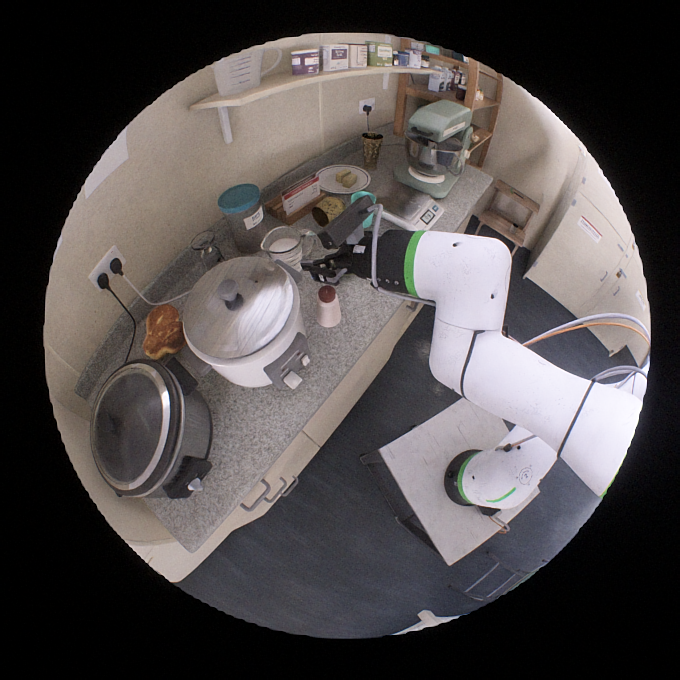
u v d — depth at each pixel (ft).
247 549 3.659
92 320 1.745
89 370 1.822
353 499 4.199
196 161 1.881
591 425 0.616
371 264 1.407
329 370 2.127
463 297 1.119
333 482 4.331
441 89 3.148
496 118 4.335
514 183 5.688
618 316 0.751
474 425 2.224
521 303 6.006
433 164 2.717
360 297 2.420
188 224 2.277
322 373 2.115
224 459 1.798
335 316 2.192
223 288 1.511
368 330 2.281
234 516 2.094
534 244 6.633
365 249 1.414
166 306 2.165
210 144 1.869
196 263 2.575
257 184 2.707
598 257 4.068
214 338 1.517
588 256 4.312
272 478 2.481
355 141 3.415
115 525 0.952
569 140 3.125
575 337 5.618
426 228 2.748
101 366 1.978
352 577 3.490
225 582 3.186
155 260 2.164
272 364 1.689
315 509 4.105
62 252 1.021
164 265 2.297
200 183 2.090
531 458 1.325
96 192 1.114
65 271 1.178
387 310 2.367
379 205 1.284
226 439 1.866
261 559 3.586
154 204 1.797
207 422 1.728
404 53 1.797
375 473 3.809
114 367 2.066
